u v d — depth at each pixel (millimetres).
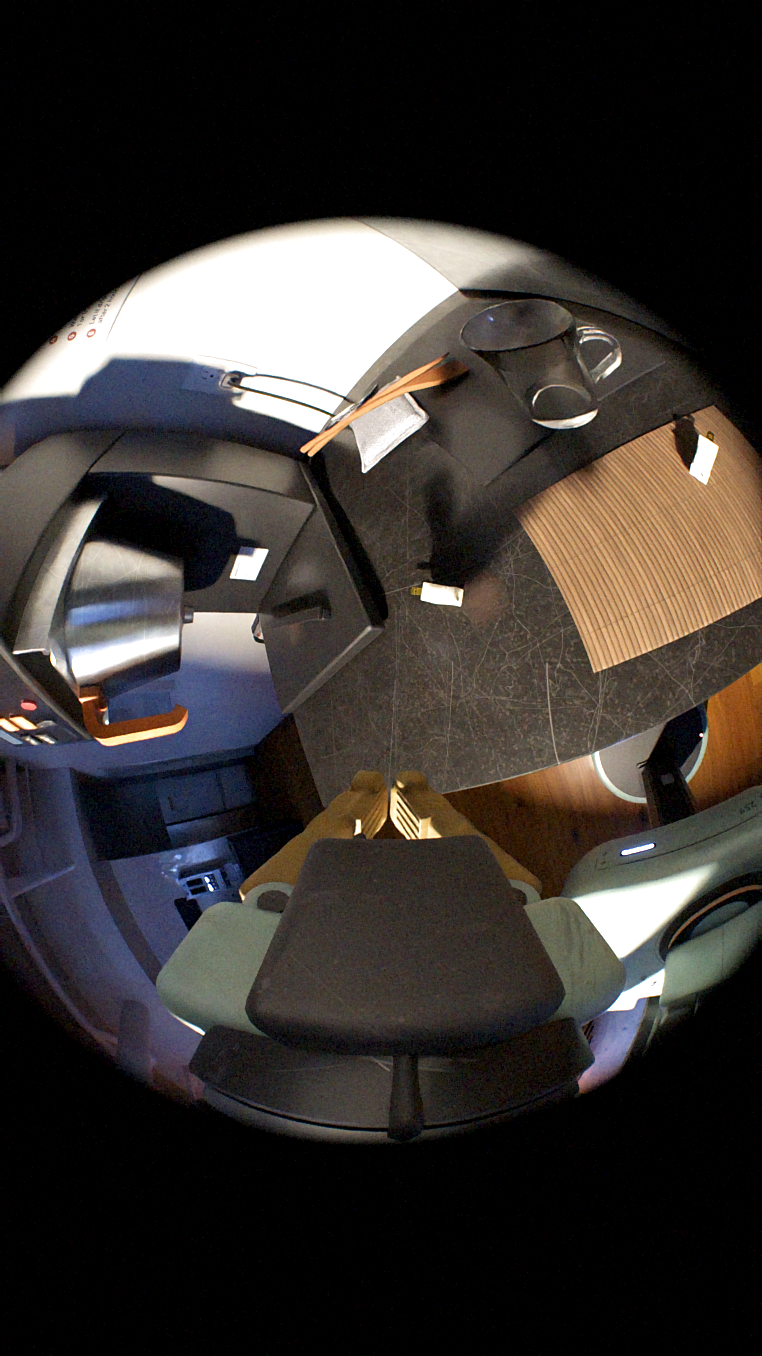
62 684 152
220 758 3503
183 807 3297
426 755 257
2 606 51
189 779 3569
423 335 150
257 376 209
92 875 1069
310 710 426
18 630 71
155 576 192
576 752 150
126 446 148
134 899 1507
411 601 255
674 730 413
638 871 90
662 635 97
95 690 165
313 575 330
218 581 375
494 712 201
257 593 444
